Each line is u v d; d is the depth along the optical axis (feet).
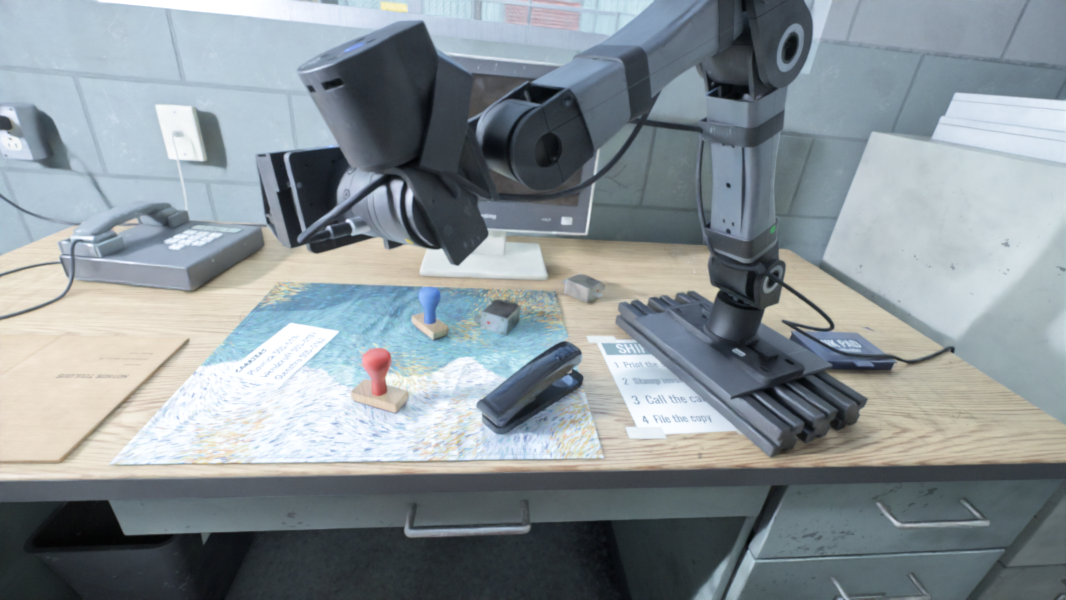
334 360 1.975
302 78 0.796
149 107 3.166
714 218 1.799
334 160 1.104
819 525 1.907
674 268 3.278
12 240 3.465
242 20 2.999
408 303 2.475
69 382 1.703
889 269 3.480
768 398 1.793
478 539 3.916
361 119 0.813
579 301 2.688
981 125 3.163
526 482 1.569
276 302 2.364
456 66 0.892
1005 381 2.693
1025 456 1.824
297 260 2.849
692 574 2.391
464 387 1.891
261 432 1.581
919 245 3.249
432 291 2.133
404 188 0.933
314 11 3.206
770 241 1.778
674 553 2.609
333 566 3.608
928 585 2.207
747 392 1.791
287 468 1.467
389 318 2.321
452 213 0.989
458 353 2.102
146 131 3.230
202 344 2.005
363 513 1.611
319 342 2.077
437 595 3.483
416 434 1.636
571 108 1.037
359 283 2.647
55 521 2.630
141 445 1.489
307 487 1.480
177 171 3.365
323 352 2.019
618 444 1.688
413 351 2.085
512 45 3.218
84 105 3.123
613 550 3.821
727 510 1.803
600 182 3.716
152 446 1.489
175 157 3.220
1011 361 2.666
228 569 3.325
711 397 1.910
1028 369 2.583
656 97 1.346
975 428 1.955
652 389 1.997
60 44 2.960
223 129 3.272
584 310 2.594
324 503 1.571
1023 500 1.972
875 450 1.780
